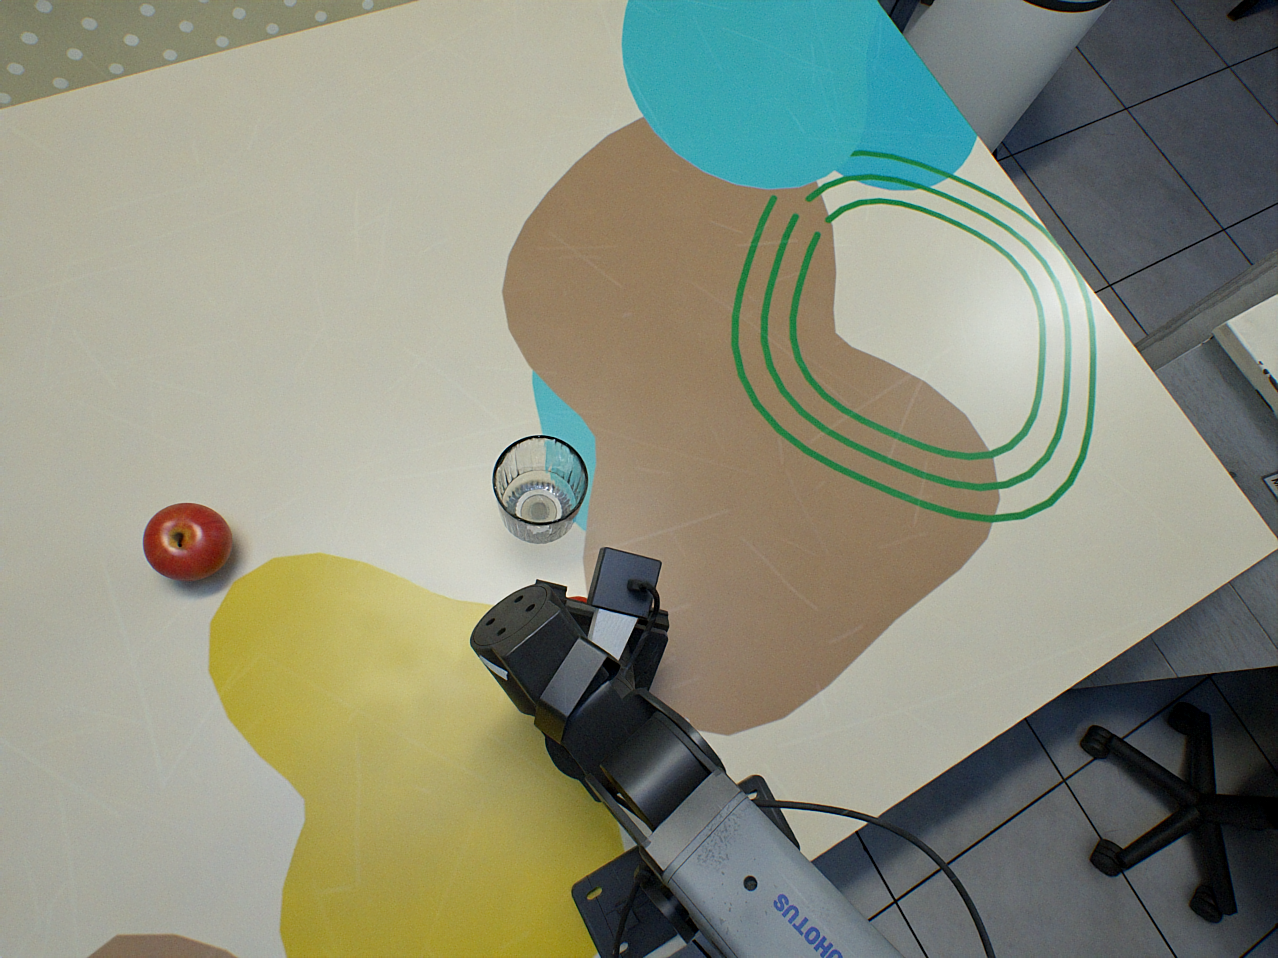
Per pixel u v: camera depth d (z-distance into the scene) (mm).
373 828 653
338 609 704
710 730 717
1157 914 1436
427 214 845
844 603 774
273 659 683
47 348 740
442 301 815
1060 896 1421
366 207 836
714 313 857
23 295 752
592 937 642
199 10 821
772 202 916
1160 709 1563
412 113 883
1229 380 961
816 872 389
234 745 657
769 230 903
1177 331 1512
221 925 616
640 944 645
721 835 403
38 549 683
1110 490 859
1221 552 855
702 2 1000
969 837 1431
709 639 743
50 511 695
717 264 878
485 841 662
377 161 856
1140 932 1421
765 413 828
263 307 784
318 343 780
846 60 1004
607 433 795
